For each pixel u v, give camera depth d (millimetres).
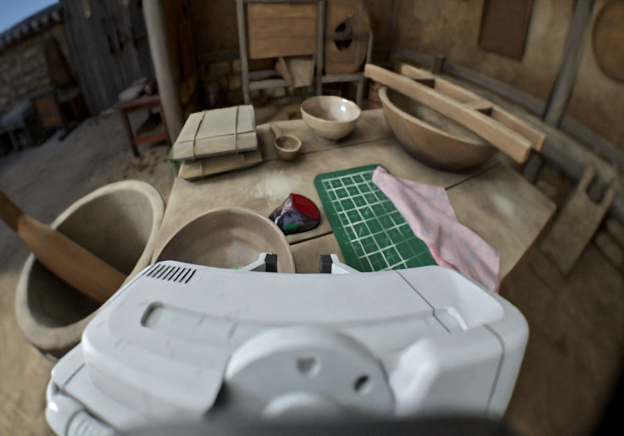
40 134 2192
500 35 1185
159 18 1181
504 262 209
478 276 202
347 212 320
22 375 374
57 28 2070
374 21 2574
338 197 348
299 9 1643
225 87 2497
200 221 237
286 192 369
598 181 405
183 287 90
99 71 2548
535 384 322
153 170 1521
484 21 1298
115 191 452
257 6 1560
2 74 1914
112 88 2714
